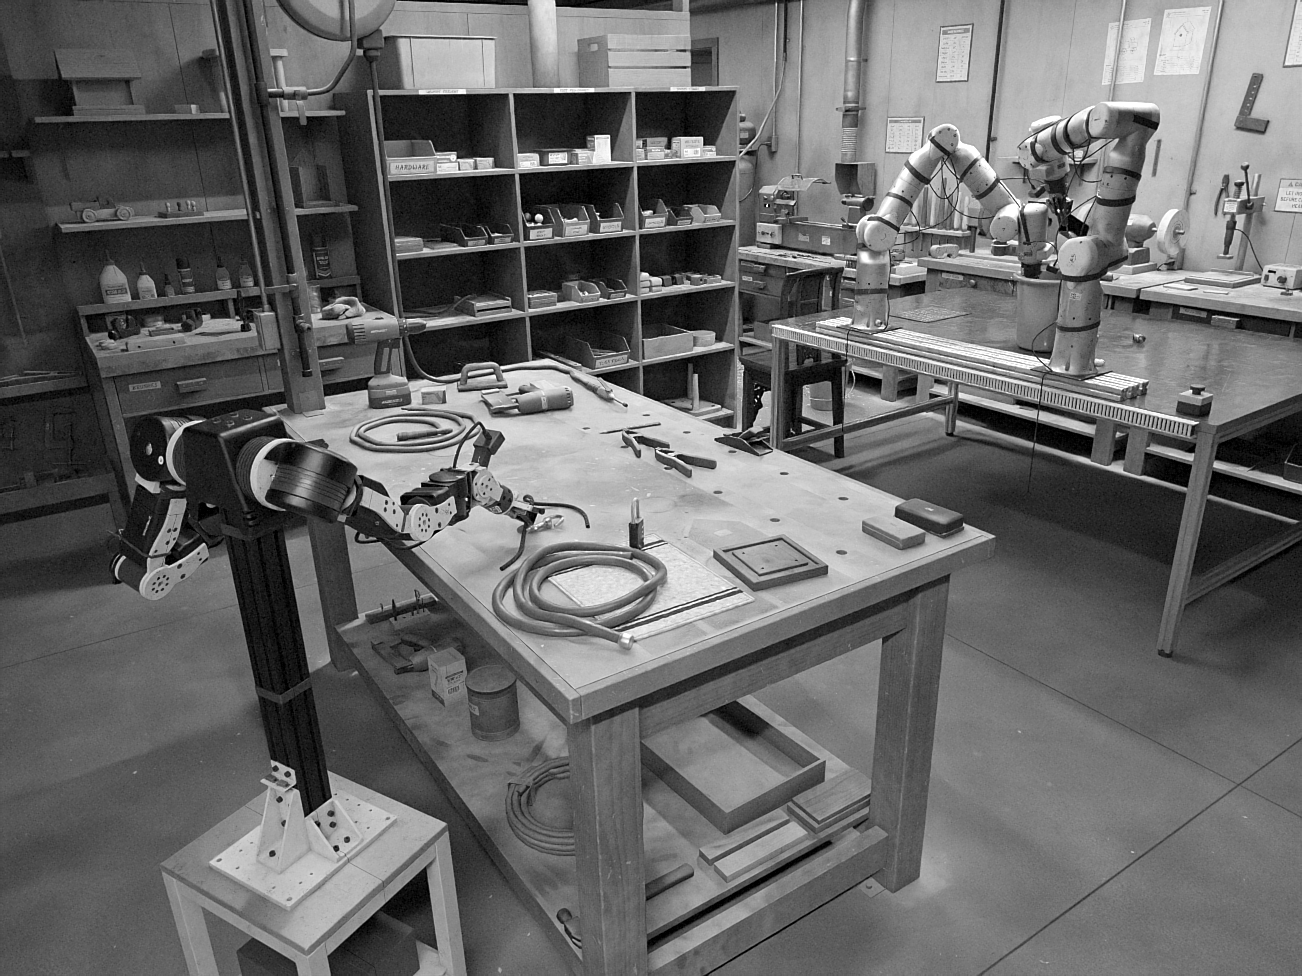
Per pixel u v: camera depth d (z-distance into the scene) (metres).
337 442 2.496
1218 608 3.313
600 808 1.552
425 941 2.057
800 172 6.691
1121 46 4.674
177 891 1.634
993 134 5.366
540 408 2.682
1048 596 3.422
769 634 1.581
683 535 1.902
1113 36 4.695
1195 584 3.033
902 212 3.552
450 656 2.575
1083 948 2.001
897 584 1.735
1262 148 4.265
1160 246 4.454
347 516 1.379
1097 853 2.252
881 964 1.975
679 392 5.546
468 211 4.525
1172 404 2.916
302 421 2.676
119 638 3.296
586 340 4.918
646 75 4.420
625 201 4.579
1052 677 2.942
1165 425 2.815
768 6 6.587
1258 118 4.234
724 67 7.101
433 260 4.501
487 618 1.608
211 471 1.372
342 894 1.559
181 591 3.614
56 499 3.667
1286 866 2.200
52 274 3.674
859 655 3.084
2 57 3.400
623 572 1.745
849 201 5.925
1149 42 4.563
